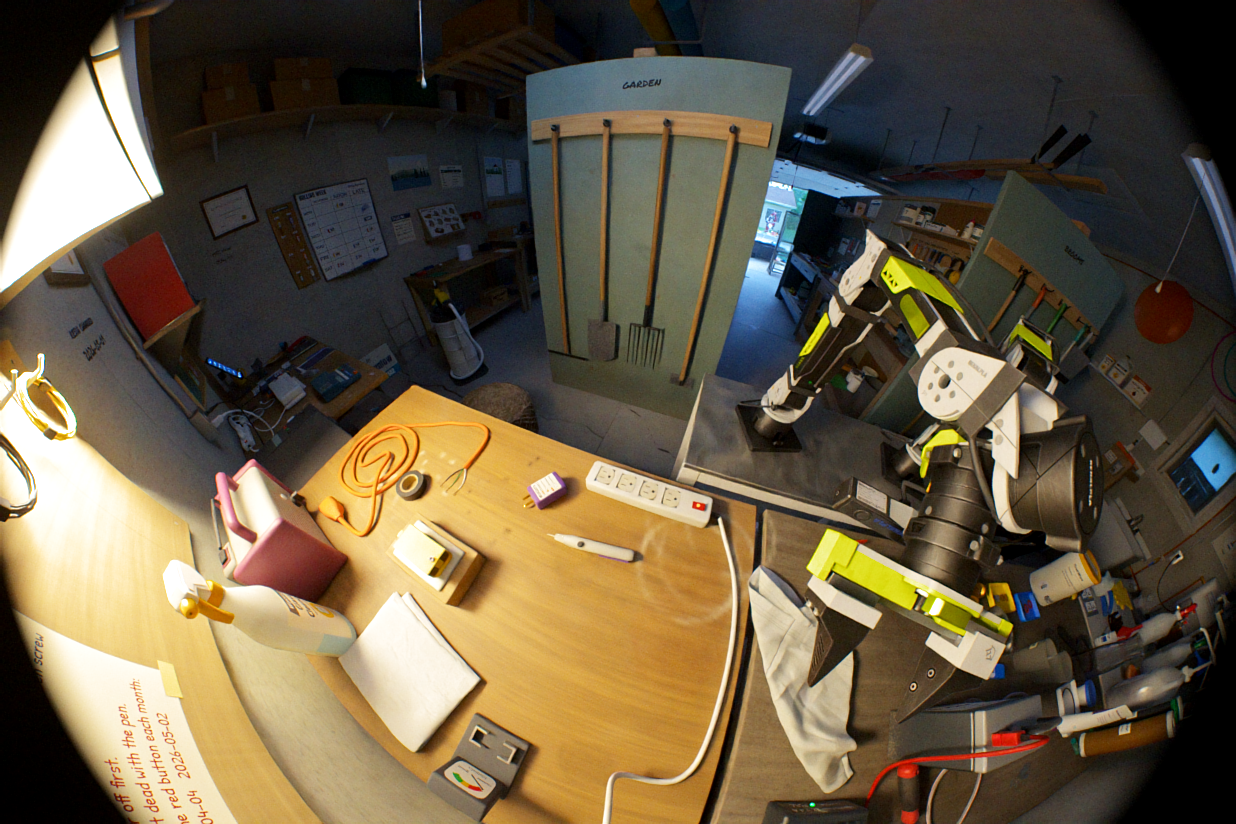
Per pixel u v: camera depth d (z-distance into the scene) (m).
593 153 0.957
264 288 0.871
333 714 0.134
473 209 2.327
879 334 1.323
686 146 0.837
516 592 0.337
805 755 0.162
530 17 0.570
